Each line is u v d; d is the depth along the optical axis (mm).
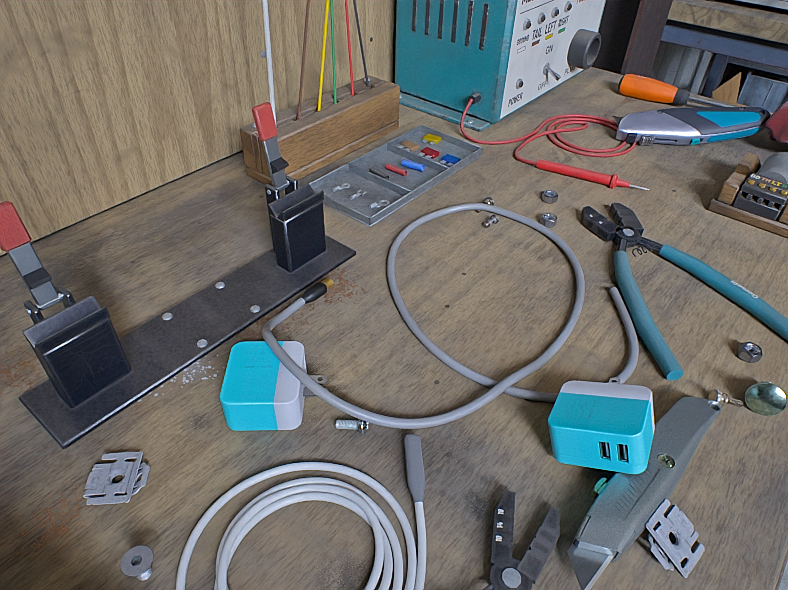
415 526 328
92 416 374
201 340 425
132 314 454
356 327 448
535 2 656
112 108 517
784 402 380
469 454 364
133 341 425
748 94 2312
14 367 410
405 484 347
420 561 308
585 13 770
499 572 301
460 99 724
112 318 450
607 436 325
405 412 388
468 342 439
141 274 491
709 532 329
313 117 606
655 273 507
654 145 695
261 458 359
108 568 306
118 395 387
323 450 364
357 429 372
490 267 509
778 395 380
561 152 676
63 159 503
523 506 338
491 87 687
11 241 331
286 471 348
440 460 360
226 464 355
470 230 551
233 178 615
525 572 301
